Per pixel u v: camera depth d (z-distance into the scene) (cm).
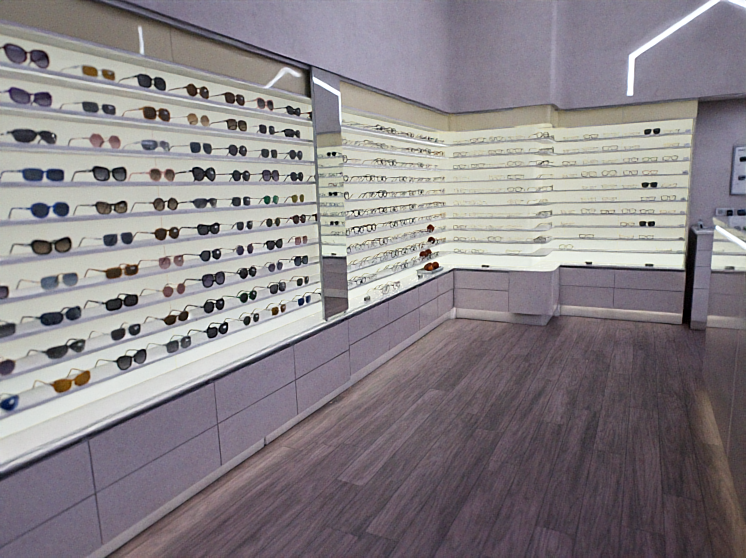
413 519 211.8
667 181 485.1
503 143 501.7
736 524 202.5
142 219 222.0
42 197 184.7
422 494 228.9
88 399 204.2
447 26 479.1
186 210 222.9
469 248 535.1
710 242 446.2
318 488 236.1
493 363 395.1
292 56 275.8
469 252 526.2
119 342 197.3
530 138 474.4
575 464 249.4
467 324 509.4
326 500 226.8
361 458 261.3
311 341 300.4
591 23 474.4
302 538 202.4
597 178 512.1
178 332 242.5
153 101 222.7
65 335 194.7
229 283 248.6
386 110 386.2
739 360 216.6
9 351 177.5
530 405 317.8
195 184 226.6
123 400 205.7
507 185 506.6
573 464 249.5
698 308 458.6
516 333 473.1
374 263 383.7
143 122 201.7
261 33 253.1
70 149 176.8
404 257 469.3
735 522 203.7
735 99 464.5
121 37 191.0
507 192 492.1
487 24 470.8
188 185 224.2
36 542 166.0
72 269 195.7
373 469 250.7
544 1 446.1
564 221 533.2
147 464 202.7
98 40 183.2
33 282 171.2
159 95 209.1
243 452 261.6
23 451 166.4
